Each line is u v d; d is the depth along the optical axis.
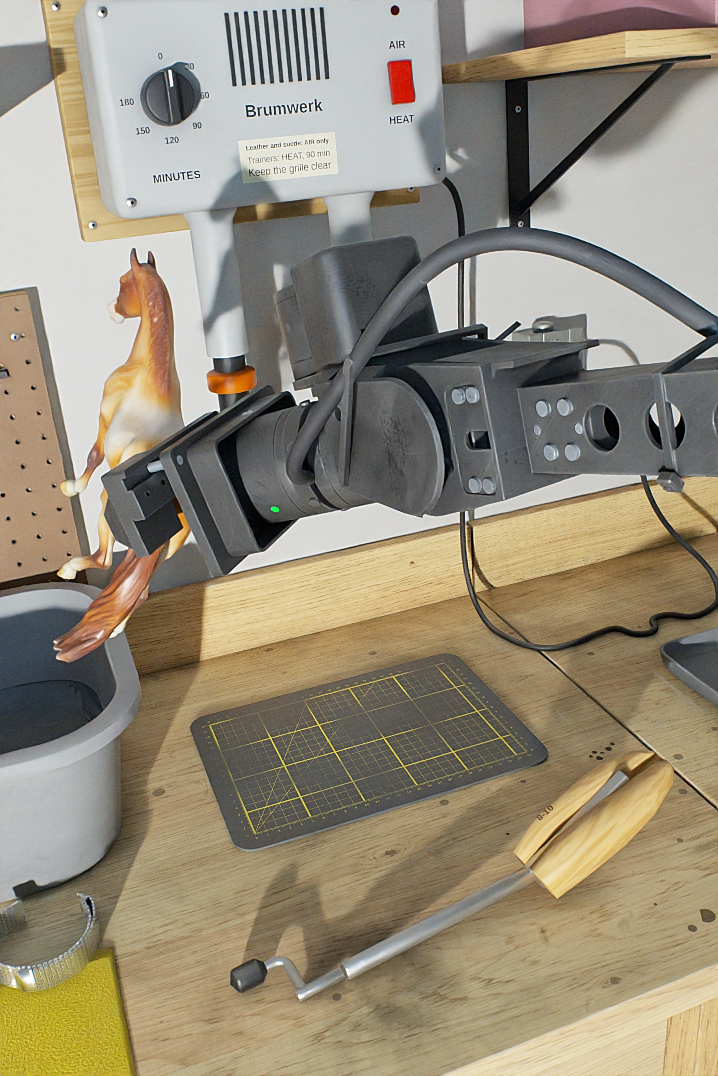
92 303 0.952
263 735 0.956
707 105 1.107
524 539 1.203
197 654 1.102
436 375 0.368
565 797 0.749
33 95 0.871
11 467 0.955
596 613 1.133
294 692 1.025
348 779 0.881
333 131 0.820
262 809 0.852
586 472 0.335
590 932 0.696
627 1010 0.641
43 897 0.775
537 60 0.814
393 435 0.383
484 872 0.762
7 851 0.747
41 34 0.855
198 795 0.882
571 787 0.757
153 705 1.029
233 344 0.879
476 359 0.361
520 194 1.063
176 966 0.699
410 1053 0.617
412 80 0.828
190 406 1.023
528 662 1.046
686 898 0.718
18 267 0.917
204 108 0.779
